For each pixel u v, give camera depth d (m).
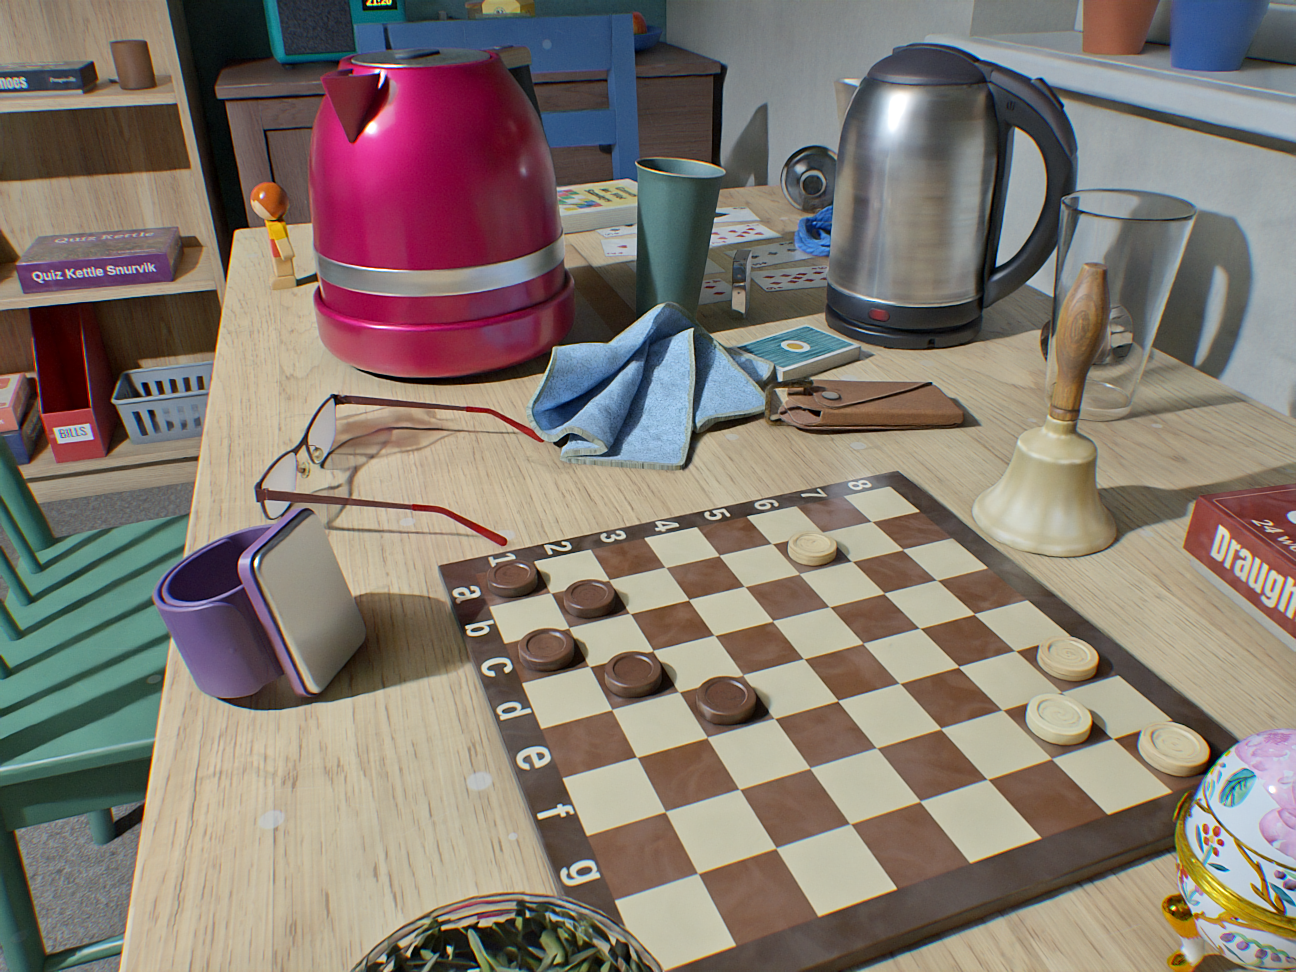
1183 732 0.452
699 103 2.098
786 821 0.418
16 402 2.154
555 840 0.410
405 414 0.776
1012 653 0.511
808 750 0.453
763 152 1.976
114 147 2.154
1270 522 0.548
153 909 0.393
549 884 0.402
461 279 0.782
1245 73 1.002
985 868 0.397
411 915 0.390
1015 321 0.939
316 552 0.498
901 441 0.731
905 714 0.473
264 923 0.387
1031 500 0.606
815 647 0.516
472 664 0.515
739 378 0.782
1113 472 0.689
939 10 1.364
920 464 0.700
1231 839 0.327
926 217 0.824
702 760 0.448
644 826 0.416
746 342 0.866
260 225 1.957
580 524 0.636
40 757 0.893
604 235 1.190
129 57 1.914
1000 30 1.318
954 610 0.542
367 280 0.785
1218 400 0.787
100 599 1.097
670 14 2.360
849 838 0.410
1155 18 1.213
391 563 0.599
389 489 0.676
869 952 0.369
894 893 0.387
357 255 0.781
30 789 0.905
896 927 0.374
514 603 0.550
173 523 1.232
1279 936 0.326
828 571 0.575
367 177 0.754
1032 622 0.532
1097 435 0.737
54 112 2.094
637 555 0.590
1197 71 1.016
